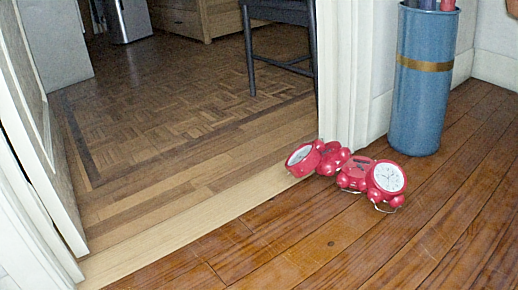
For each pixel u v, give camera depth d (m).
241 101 1.521
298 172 0.960
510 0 0.548
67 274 0.684
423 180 0.919
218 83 1.750
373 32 0.899
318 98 1.186
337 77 0.986
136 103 1.647
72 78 2.087
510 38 1.292
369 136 1.102
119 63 2.371
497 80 1.424
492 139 1.045
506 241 0.669
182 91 1.710
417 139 0.989
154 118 1.469
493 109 1.230
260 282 0.699
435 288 0.613
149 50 2.583
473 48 1.479
